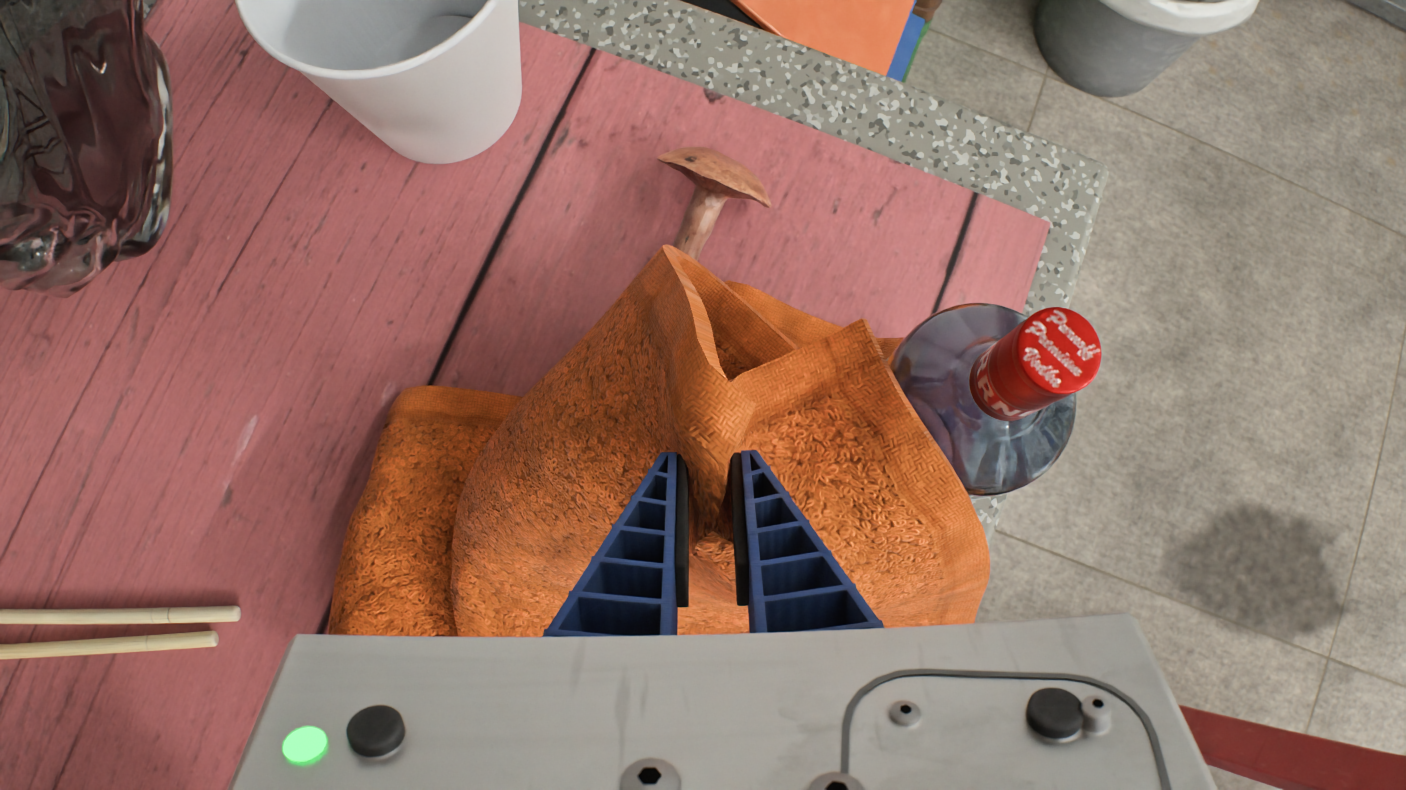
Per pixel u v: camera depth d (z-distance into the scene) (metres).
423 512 0.282
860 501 0.194
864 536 0.195
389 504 0.280
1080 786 0.091
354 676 0.106
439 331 0.316
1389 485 1.223
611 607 0.149
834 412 0.200
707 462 0.178
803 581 0.159
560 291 0.320
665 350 0.190
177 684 0.289
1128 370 1.253
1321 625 1.179
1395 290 1.286
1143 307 1.273
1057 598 1.186
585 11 0.345
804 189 0.329
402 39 0.332
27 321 0.315
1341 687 1.161
